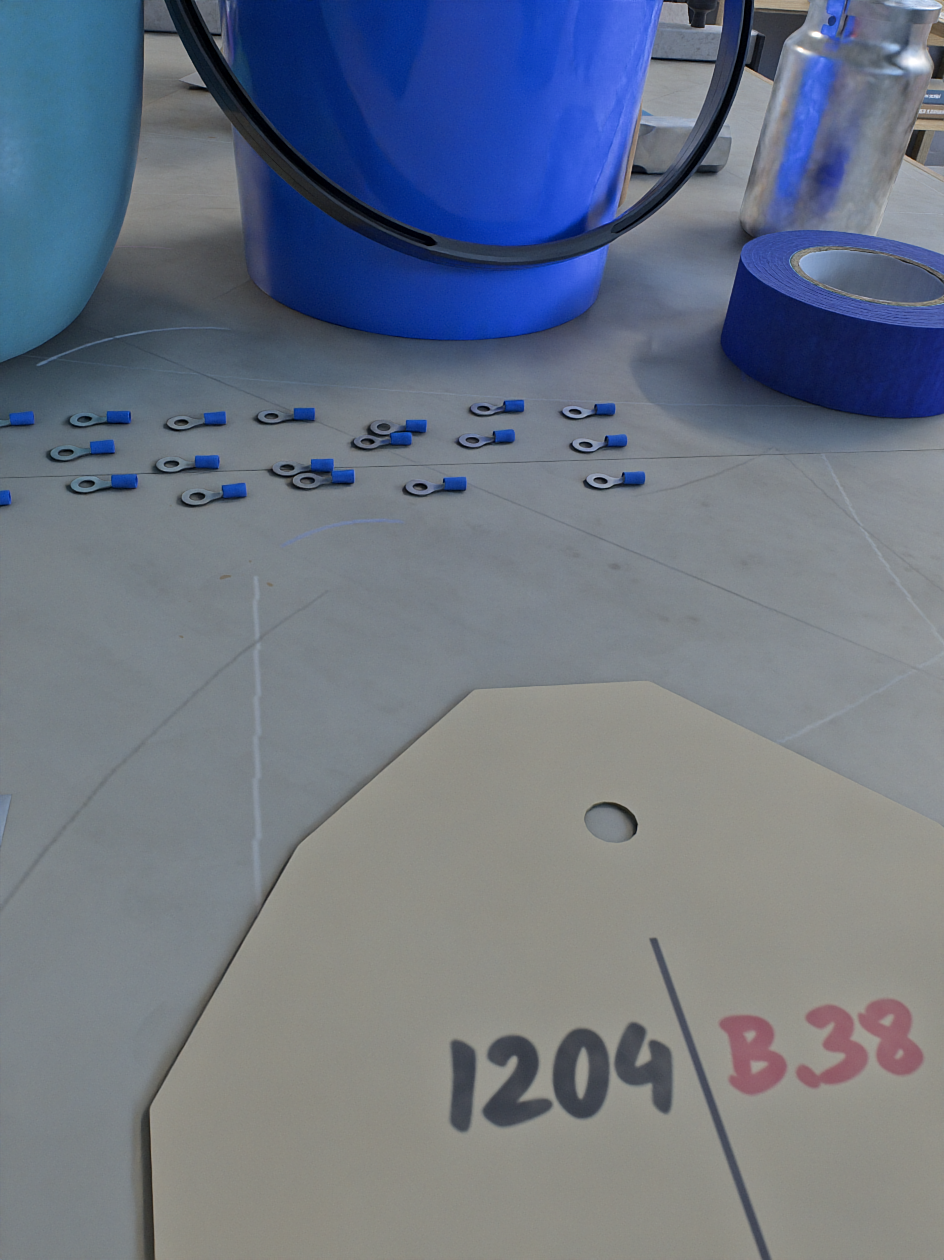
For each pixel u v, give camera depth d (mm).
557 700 349
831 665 377
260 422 481
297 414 483
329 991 258
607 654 371
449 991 261
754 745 340
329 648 361
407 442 474
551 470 469
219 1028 248
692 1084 247
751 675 369
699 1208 225
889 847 310
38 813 295
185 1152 225
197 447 459
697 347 591
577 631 380
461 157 507
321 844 293
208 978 260
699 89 1139
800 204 709
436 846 296
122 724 325
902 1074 254
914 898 296
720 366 573
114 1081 238
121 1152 226
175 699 336
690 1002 264
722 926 283
